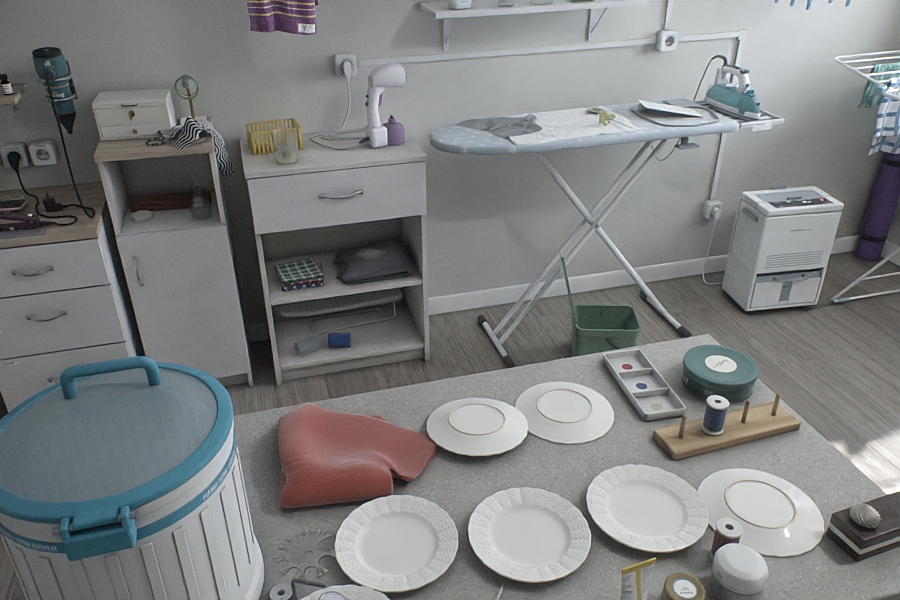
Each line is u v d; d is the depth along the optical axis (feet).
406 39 9.110
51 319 7.943
